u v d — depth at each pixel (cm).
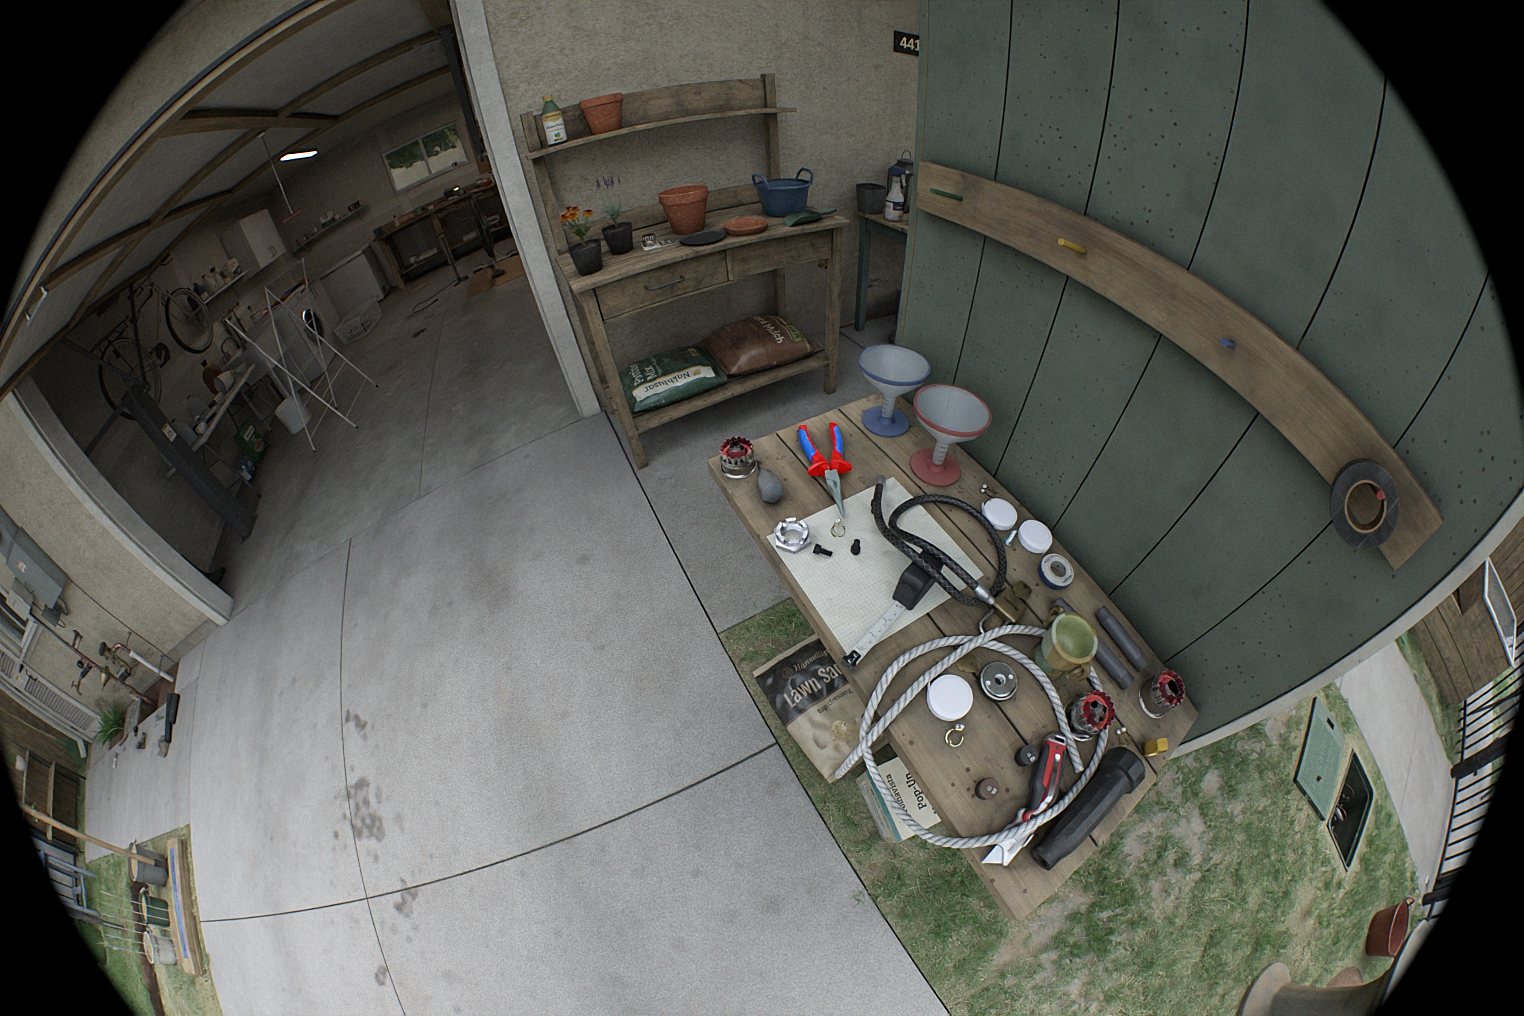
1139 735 39.8
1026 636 49.7
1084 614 50.3
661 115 125.8
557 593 159.5
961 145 39.9
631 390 184.5
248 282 260.4
